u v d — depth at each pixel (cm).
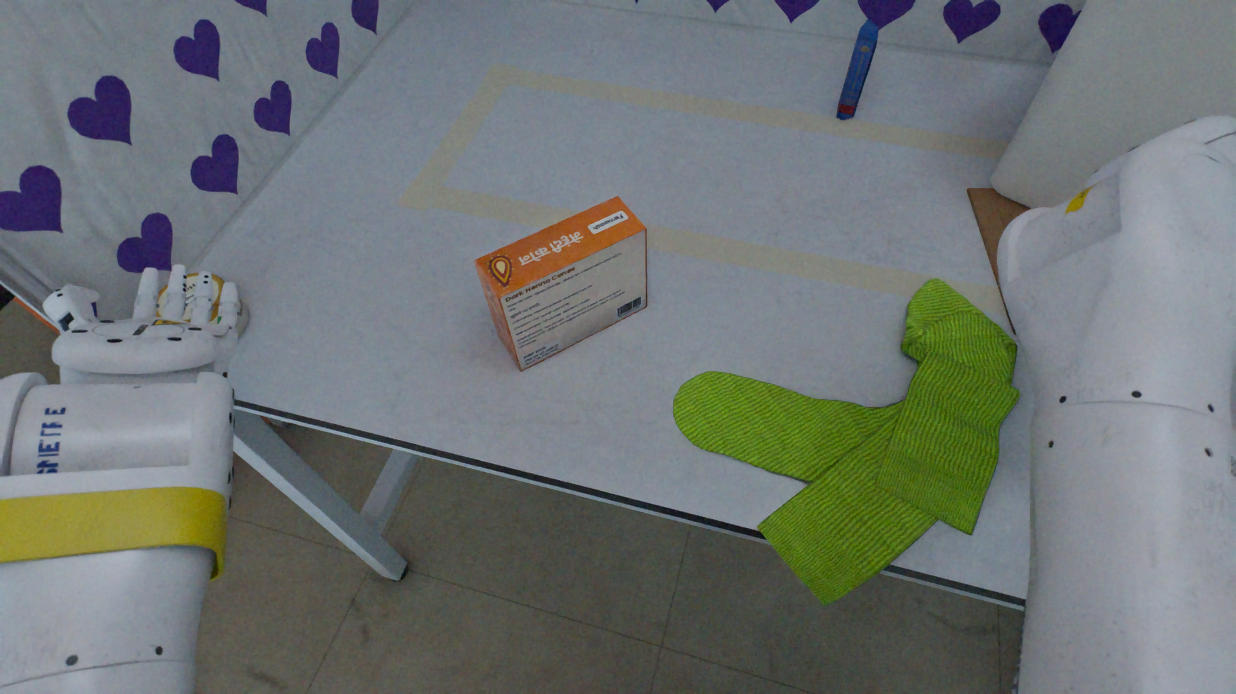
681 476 59.8
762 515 57.7
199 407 33.9
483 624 128.1
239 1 73.3
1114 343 31.7
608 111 89.6
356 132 87.9
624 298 67.1
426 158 84.8
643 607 129.3
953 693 120.3
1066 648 27.8
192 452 32.7
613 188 81.1
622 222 61.2
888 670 122.5
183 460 33.3
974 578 54.4
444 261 74.9
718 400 63.4
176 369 38.4
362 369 66.9
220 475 33.6
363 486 144.5
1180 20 56.6
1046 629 29.1
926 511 56.6
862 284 71.9
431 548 136.6
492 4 105.1
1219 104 58.8
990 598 57.9
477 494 143.0
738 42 98.1
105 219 63.7
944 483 57.6
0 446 29.6
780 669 122.8
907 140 85.1
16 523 28.6
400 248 76.1
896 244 75.1
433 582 132.7
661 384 65.3
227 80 73.8
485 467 62.2
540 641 126.2
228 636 127.9
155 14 64.4
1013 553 55.5
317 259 75.4
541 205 79.6
